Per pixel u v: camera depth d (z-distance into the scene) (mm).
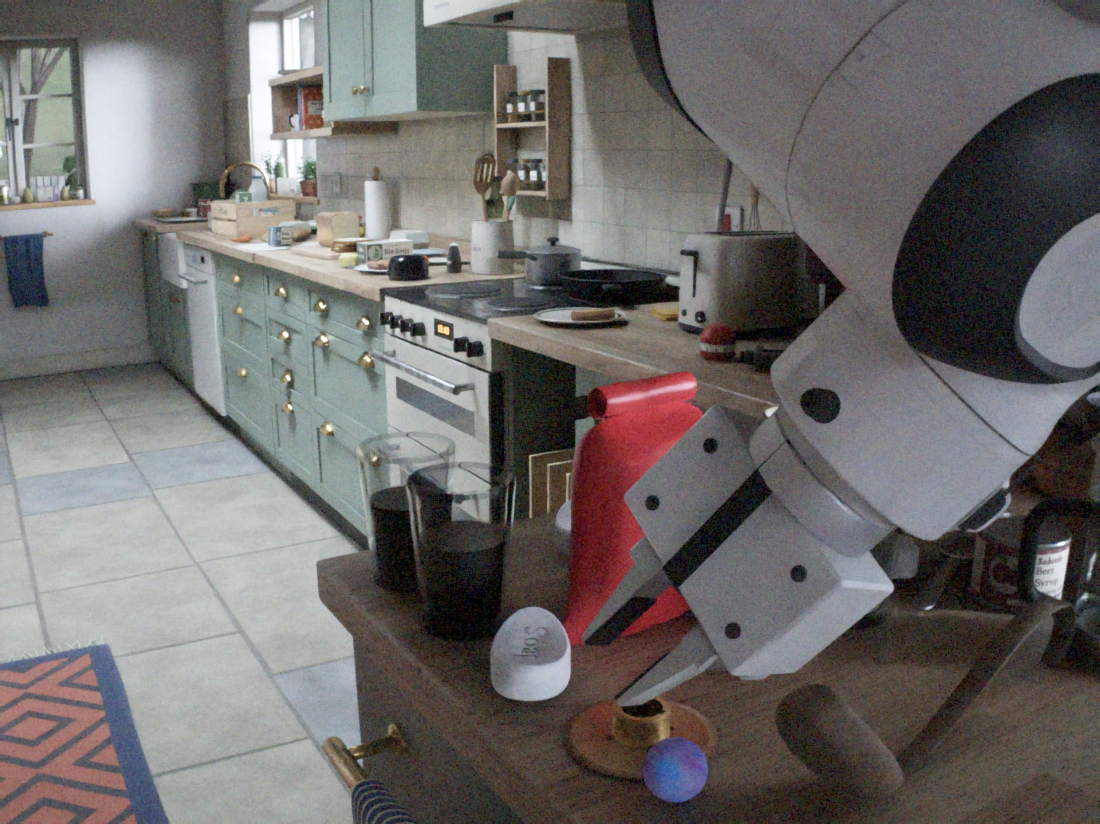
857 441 327
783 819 535
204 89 6156
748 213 2289
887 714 636
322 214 3595
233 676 2511
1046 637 730
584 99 2786
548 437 2289
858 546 359
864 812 537
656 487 400
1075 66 216
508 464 2282
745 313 1916
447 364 2378
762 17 266
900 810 537
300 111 4251
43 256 5902
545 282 2672
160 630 2750
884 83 235
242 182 6017
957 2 233
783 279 1937
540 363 2234
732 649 365
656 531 397
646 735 598
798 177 264
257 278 3852
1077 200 217
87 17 5693
